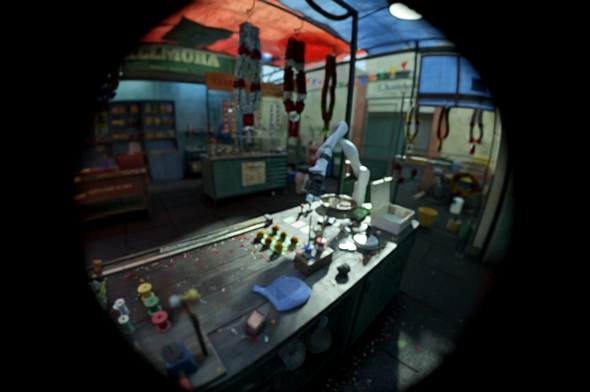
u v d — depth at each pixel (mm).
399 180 2505
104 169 2352
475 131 3556
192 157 5368
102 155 3892
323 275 837
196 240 1001
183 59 3465
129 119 4088
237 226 1169
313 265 830
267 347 527
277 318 625
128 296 640
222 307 653
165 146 4814
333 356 1019
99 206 2656
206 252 956
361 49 2705
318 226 1279
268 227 1237
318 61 2972
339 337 1086
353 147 1486
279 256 955
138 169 2755
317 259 844
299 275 833
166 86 4414
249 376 691
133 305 606
